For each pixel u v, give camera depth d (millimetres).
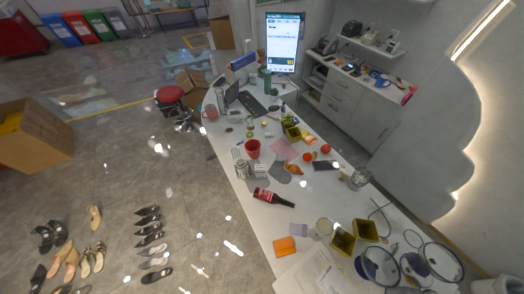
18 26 3486
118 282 1419
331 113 2424
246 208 885
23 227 1691
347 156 2178
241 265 1470
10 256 1547
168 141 2349
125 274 1450
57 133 2172
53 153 2034
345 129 2320
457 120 1115
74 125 2546
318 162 1052
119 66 3648
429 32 1579
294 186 961
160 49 4194
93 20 4068
